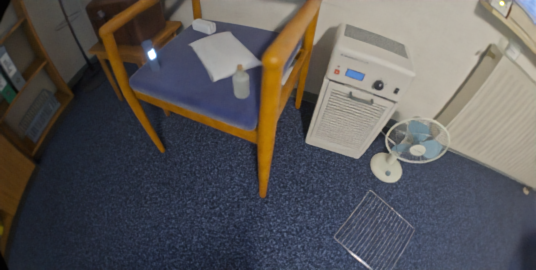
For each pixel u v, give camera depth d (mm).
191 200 856
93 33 1224
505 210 832
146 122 773
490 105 616
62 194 761
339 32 630
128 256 679
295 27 401
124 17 475
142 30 712
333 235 810
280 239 795
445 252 739
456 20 543
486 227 785
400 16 654
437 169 1003
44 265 507
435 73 774
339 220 847
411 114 1018
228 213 840
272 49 349
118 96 1097
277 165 976
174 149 984
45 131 855
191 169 935
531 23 331
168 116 1092
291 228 822
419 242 781
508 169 806
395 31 714
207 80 578
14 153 552
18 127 734
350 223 840
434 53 705
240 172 945
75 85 1224
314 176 956
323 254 766
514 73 444
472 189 932
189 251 736
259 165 639
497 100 578
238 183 916
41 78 872
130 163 920
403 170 992
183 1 883
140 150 965
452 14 535
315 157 1010
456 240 767
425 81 831
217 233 790
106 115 1073
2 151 454
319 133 943
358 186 937
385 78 601
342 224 837
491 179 971
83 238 670
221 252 749
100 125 1030
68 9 883
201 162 958
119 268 639
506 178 975
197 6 769
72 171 846
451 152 1076
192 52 653
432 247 761
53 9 743
